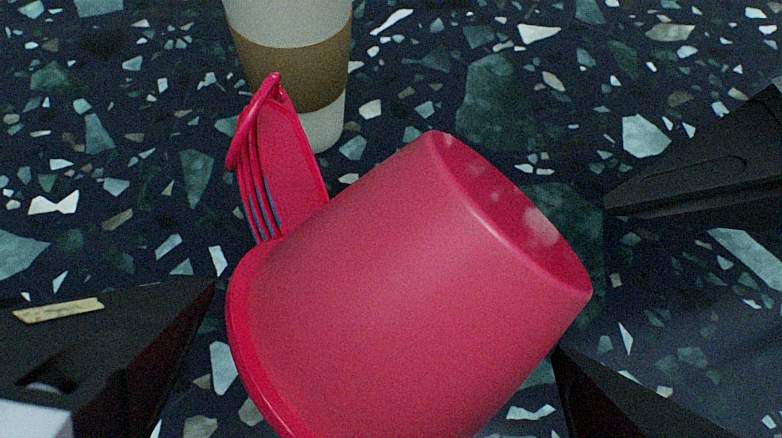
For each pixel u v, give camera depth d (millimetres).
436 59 417
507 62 419
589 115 392
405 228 106
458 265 101
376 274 106
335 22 270
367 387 107
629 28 452
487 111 389
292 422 110
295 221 175
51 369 76
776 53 444
